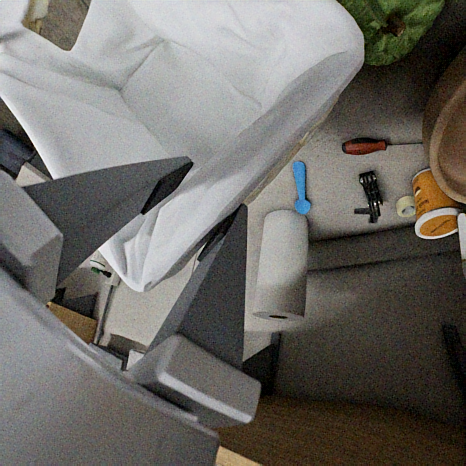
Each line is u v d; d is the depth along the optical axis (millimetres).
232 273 78
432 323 393
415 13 137
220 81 206
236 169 85
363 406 370
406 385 367
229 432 215
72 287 1559
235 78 177
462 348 312
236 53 141
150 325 892
